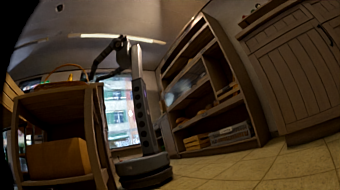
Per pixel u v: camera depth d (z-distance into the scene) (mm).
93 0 696
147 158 688
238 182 481
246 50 761
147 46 2322
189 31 1541
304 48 473
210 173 752
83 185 500
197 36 1435
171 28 2054
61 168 250
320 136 513
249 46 743
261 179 424
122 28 1566
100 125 737
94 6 810
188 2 1518
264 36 644
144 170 651
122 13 1258
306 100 530
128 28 1634
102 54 785
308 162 355
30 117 187
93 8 832
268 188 334
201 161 1281
